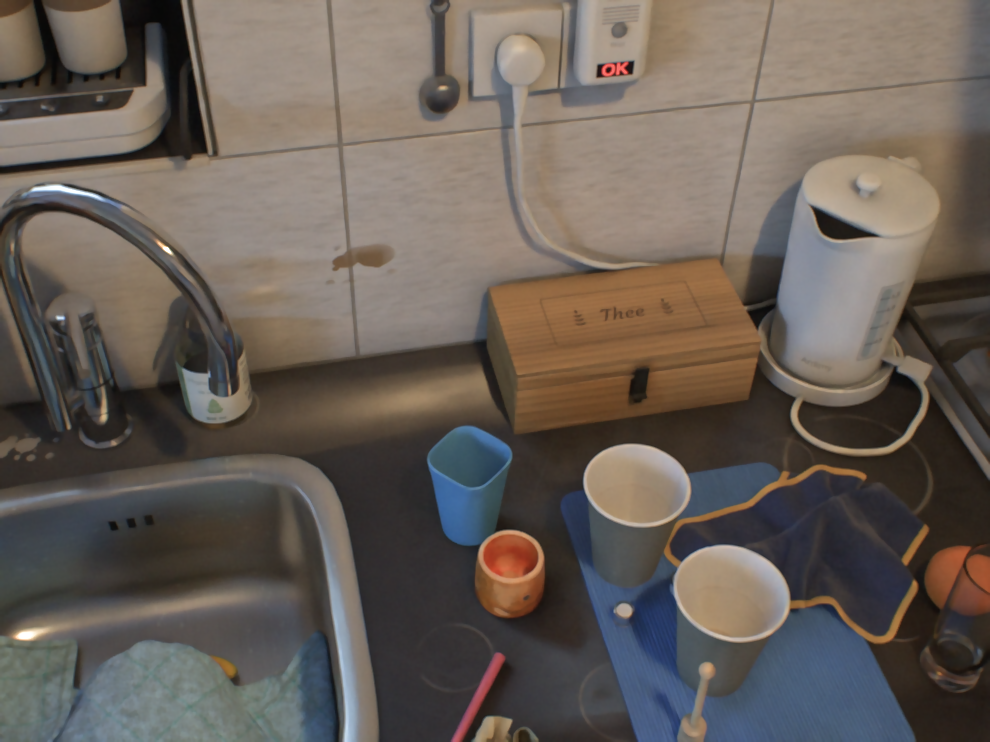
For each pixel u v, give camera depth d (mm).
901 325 1321
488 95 1090
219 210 1113
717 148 1190
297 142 1080
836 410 1237
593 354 1166
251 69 1021
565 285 1239
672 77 1119
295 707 1141
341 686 998
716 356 1188
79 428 1191
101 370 1119
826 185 1137
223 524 1199
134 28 1138
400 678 1004
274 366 1263
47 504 1131
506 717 981
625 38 1027
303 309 1218
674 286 1242
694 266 1265
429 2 1014
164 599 1242
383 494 1146
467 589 1070
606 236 1238
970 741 973
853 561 1075
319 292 1207
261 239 1146
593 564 1084
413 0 1009
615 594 1064
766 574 961
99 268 1129
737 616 1006
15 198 927
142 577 1228
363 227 1163
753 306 1341
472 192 1162
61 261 1114
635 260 1270
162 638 1222
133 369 1224
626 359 1163
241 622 1237
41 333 1051
